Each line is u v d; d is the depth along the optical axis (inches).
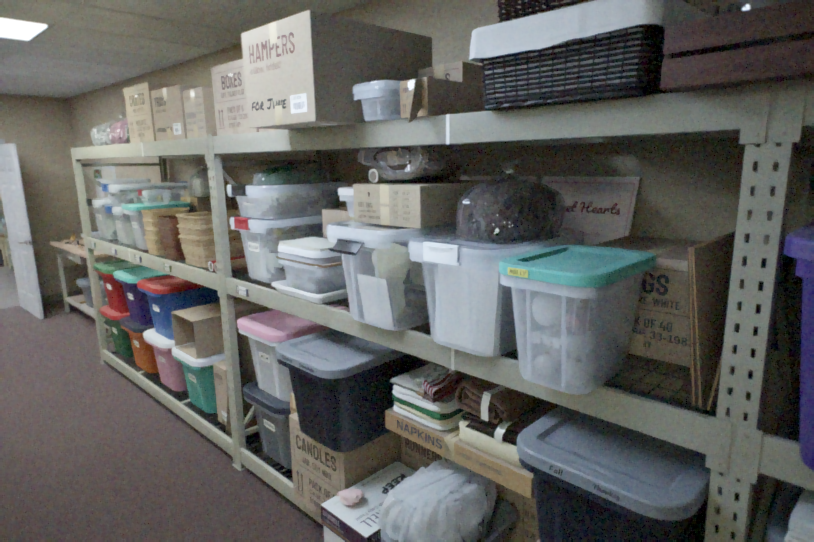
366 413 89.55
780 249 44.96
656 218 80.93
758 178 44.55
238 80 100.94
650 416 54.11
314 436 92.41
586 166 87.36
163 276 162.57
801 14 38.34
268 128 87.37
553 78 54.37
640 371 86.39
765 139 43.81
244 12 123.69
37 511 112.85
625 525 52.84
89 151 167.47
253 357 117.29
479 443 74.19
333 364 84.29
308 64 72.48
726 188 73.89
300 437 100.44
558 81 53.43
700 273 52.08
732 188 73.40
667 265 62.36
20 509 113.69
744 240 45.98
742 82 42.61
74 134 280.17
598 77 51.30
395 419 85.74
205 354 138.01
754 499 77.70
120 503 114.60
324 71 73.38
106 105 240.22
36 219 275.42
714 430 49.95
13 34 142.89
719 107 45.71
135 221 169.54
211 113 113.65
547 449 57.66
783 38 48.68
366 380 87.81
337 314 89.09
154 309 155.54
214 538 103.24
